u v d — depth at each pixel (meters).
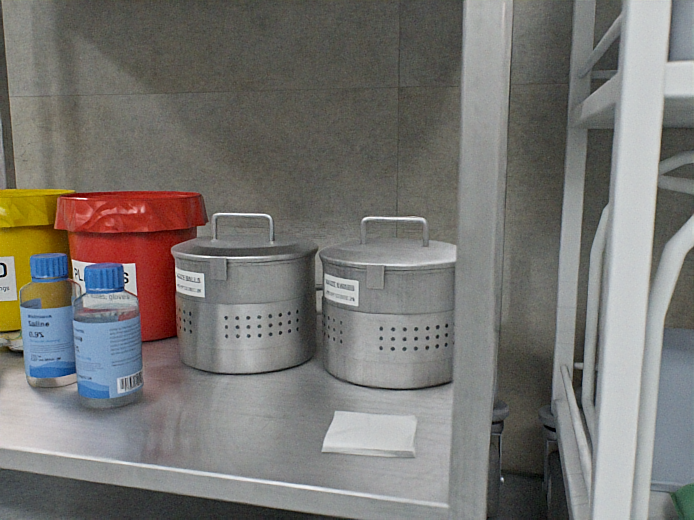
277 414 0.597
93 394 0.601
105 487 0.977
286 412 0.602
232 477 0.483
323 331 0.712
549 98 0.922
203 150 1.067
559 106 0.921
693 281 0.913
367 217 0.709
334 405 0.619
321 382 0.683
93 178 1.127
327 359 0.707
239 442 0.539
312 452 0.521
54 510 0.913
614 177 0.424
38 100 1.130
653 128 0.407
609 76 0.811
